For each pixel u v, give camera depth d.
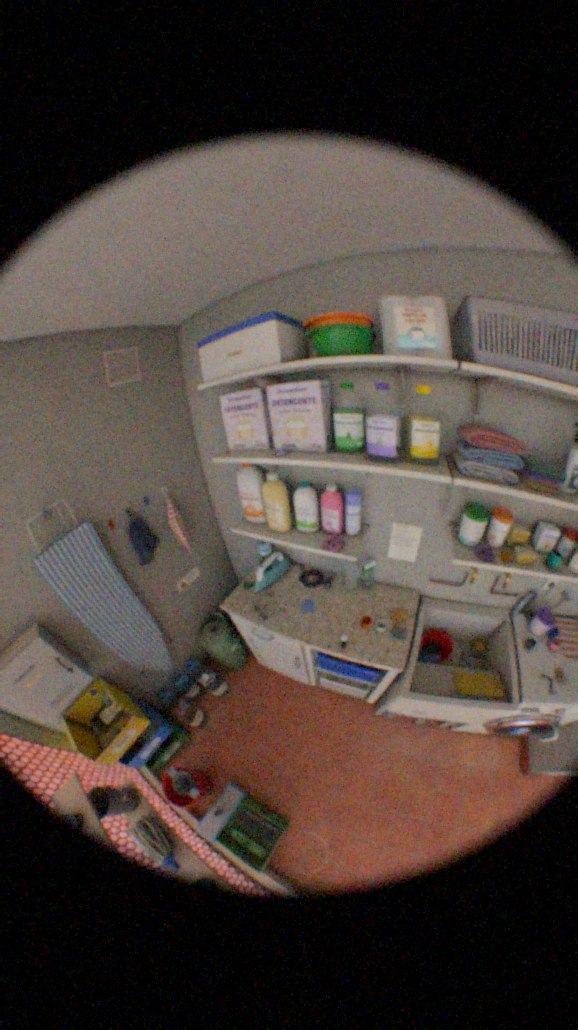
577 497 0.366
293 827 0.487
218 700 1.345
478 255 0.263
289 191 0.177
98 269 0.247
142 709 0.853
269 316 0.548
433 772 0.635
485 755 0.589
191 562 1.470
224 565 1.786
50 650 0.480
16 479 0.439
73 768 0.324
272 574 1.312
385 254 0.406
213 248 0.354
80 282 0.254
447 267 0.344
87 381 0.626
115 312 0.509
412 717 1.041
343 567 1.296
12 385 0.332
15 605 0.427
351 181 0.144
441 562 0.972
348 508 0.954
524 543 0.609
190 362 1.044
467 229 0.197
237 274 0.551
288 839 0.420
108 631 0.819
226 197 0.174
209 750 0.950
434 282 0.402
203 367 0.764
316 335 0.560
